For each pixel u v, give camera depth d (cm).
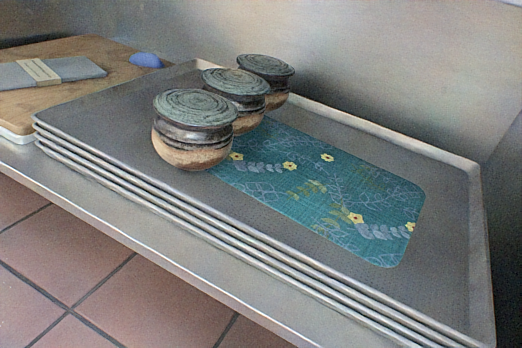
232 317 54.8
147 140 52.7
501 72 63.7
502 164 61.4
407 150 65.7
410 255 42.9
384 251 42.4
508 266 43.3
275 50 81.0
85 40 84.5
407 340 36.1
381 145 65.4
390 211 49.1
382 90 74.3
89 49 80.4
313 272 37.4
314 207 46.7
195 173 48.1
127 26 96.7
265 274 42.2
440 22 64.5
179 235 44.6
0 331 46.8
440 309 37.1
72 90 63.4
